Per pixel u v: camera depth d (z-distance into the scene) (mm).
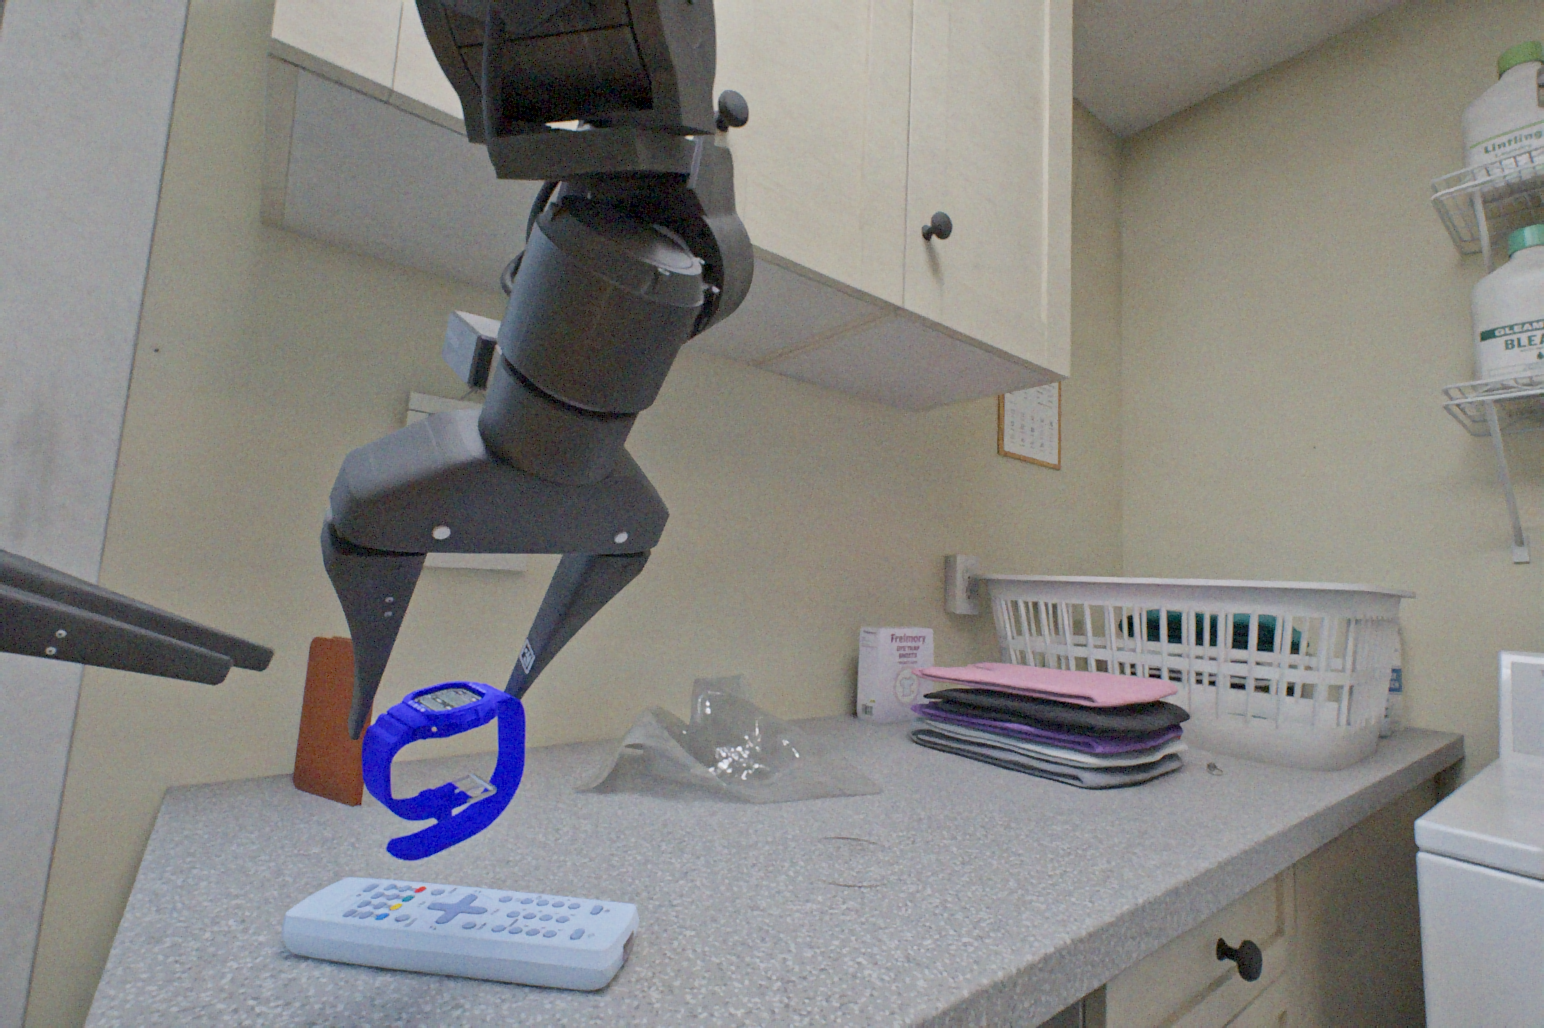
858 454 1212
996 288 958
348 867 480
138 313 626
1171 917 514
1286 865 668
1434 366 1357
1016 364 1000
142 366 638
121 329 618
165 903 419
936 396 1181
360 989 343
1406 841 1121
